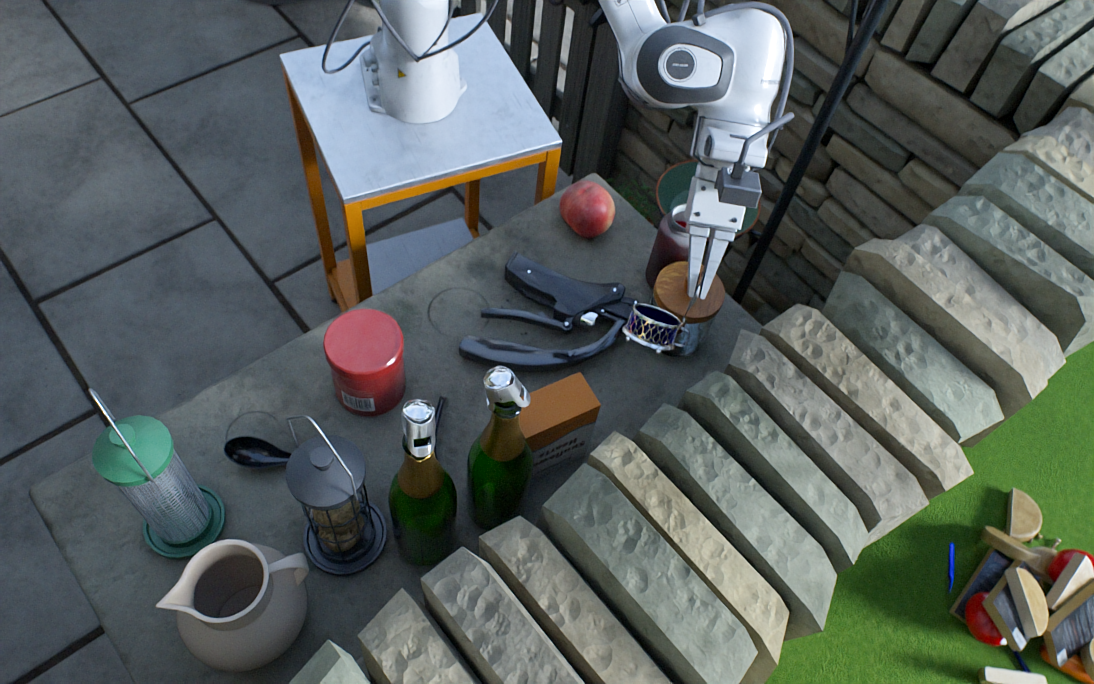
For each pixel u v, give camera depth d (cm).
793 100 179.1
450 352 127.5
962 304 101.1
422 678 76.7
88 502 110.1
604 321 133.2
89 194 235.3
